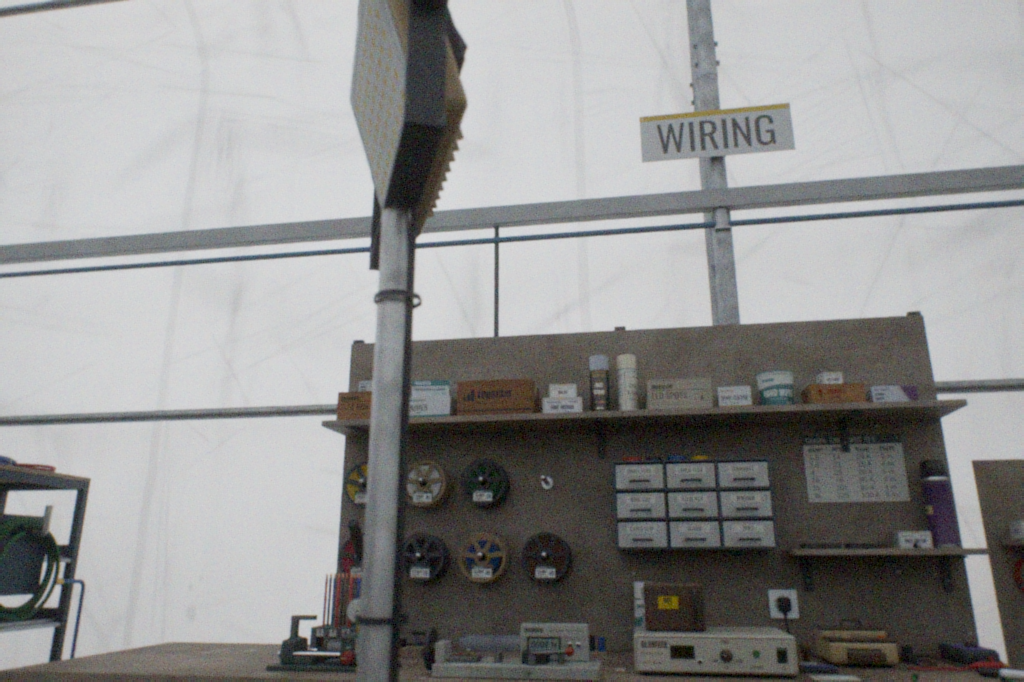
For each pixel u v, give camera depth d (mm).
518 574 2446
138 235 3140
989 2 3169
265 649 2360
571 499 2488
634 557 2402
